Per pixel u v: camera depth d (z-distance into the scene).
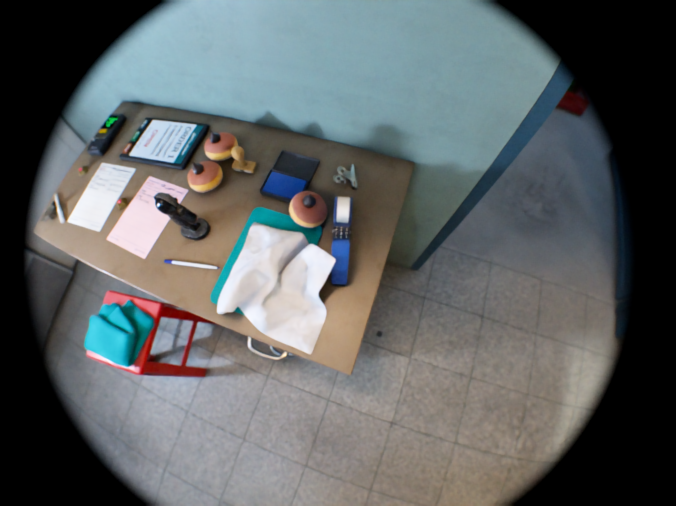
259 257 0.545
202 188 0.649
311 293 0.535
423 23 0.392
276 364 1.233
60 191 0.716
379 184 0.673
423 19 0.386
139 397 1.187
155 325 0.870
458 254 1.392
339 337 0.547
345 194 0.666
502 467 1.033
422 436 1.104
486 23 0.351
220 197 0.675
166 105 0.809
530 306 1.282
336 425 1.135
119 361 0.778
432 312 1.293
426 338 1.251
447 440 1.093
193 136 0.738
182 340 1.281
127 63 0.664
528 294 1.303
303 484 1.052
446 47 0.415
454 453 1.072
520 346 1.217
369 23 0.422
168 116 0.794
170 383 1.210
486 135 0.545
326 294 0.579
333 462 1.081
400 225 1.017
